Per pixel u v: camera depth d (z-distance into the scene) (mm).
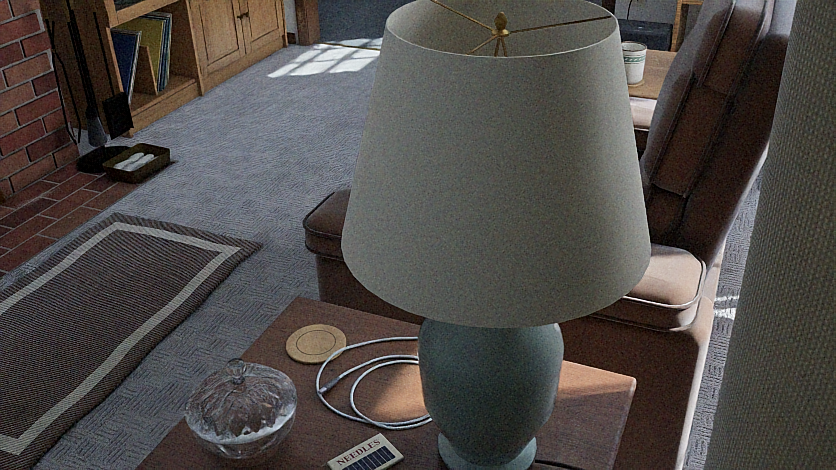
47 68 2995
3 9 2776
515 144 698
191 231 2692
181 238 2655
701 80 1279
